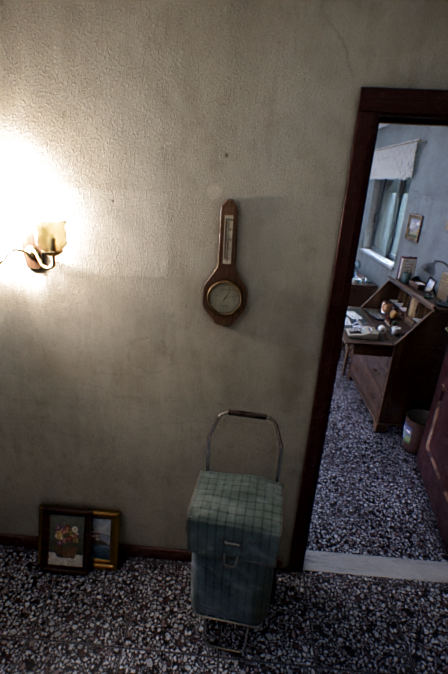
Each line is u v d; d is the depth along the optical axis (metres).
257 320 1.529
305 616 1.787
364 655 1.650
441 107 1.223
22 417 1.767
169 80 1.254
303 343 1.552
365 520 2.317
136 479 1.855
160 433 1.751
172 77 1.251
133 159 1.346
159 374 1.643
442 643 1.707
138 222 1.422
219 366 1.612
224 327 1.548
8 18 1.221
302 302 1.492
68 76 1.268
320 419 1.658
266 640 1.686
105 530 1.941
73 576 1.914
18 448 1.832
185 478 1.834
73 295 1.539
